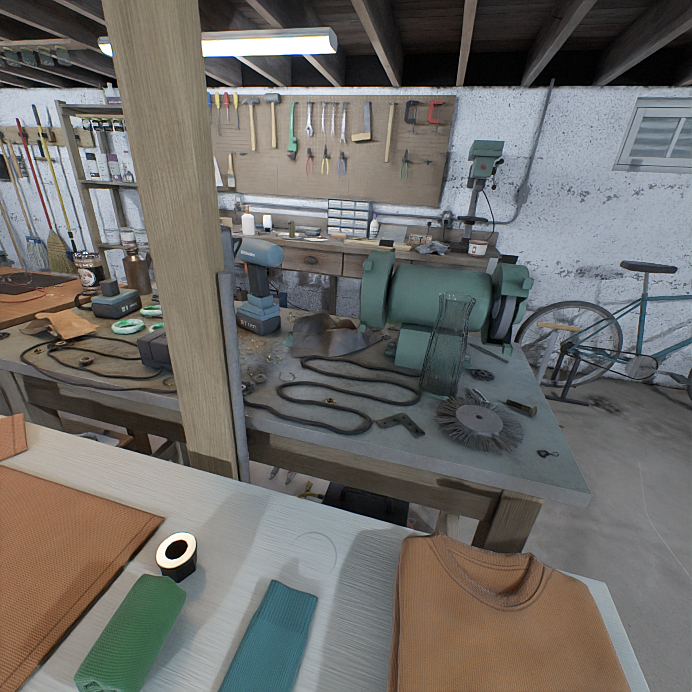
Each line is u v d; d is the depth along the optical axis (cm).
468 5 120.7
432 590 37.3
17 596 37.1
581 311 247.5
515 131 215.0
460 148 226.2
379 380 71.6
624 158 210.4
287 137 248.8
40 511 46.5
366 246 210.6
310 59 183.1
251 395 64.8
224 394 53.0
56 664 32.6
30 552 41.4
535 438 58.1
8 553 41.2
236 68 244.6
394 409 63.4
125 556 41.6
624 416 215.3
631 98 194.8
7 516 45.5
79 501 48.1
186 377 53.3
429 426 59.4
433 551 41.5
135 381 66.9
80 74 255.6
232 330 48.8
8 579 38.6
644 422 210.6
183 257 44.3
